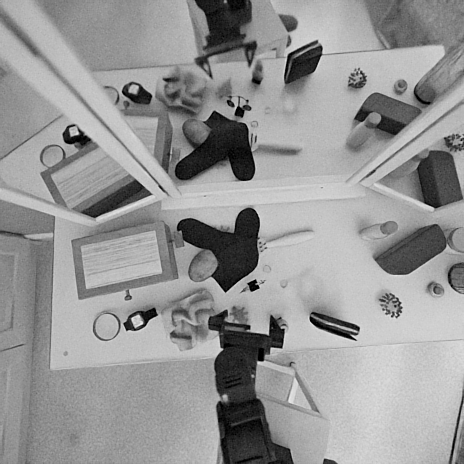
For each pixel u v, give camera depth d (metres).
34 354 1.406
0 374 1.186
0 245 1.217
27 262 1.361
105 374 1.388
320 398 1.363
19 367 1.275
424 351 1.391
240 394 0.417
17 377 1.262
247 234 0.693
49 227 1.251
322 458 0.819
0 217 1.022
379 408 1.354
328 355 1.392
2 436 1.183
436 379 1.371
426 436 1.334
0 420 1.175
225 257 0.676
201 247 0.705
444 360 1.384
